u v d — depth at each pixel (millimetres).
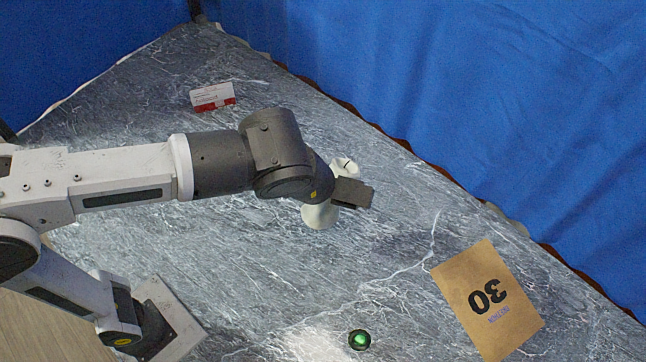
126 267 624
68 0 733
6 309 1185
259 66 954
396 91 719
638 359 521
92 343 1152
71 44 816
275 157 302
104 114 852
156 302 580
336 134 821
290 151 316
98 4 816
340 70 811
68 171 234
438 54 600
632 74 366
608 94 405
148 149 276
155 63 967
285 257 653
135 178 255
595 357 527
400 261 652
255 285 620
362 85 795
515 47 480
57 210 224
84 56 868
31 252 216
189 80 922
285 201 720
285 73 938
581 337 552
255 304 601
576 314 579
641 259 505
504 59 508
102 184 241
